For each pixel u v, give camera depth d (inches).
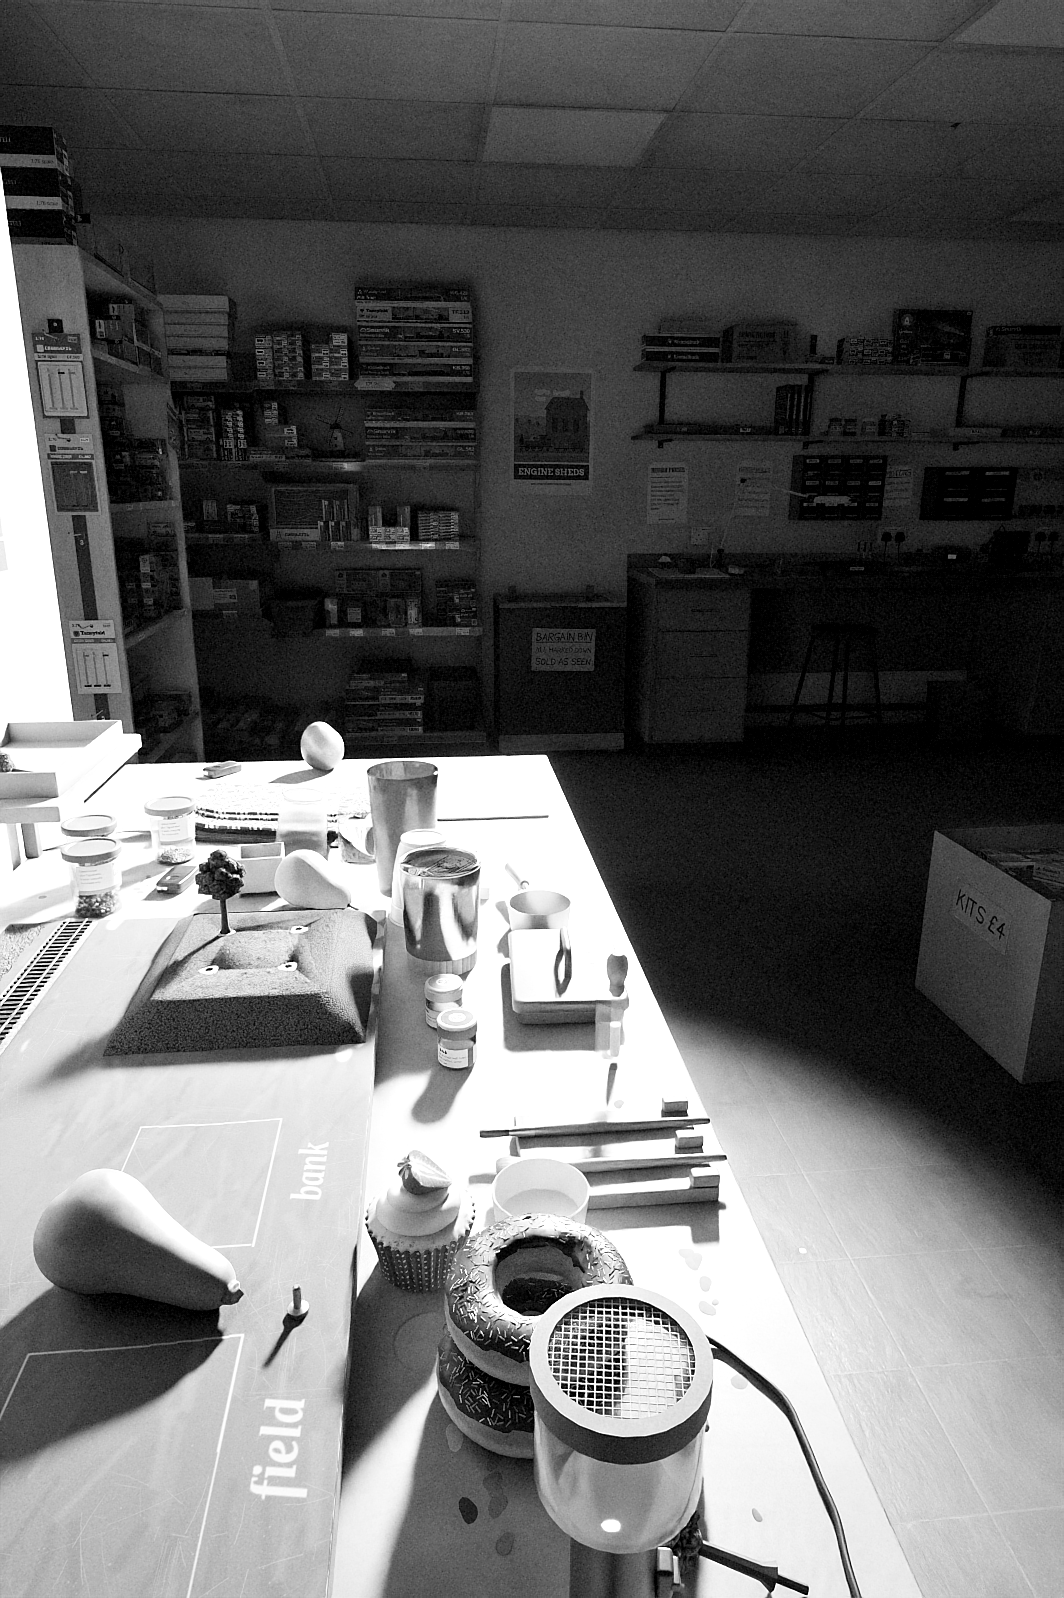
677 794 169.63
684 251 188.65
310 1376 20.94
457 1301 20.99
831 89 119.98
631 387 194.70
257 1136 28.60
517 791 63.25
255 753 184.79
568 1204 25.58
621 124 131.92
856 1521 19.01
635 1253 25.60
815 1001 101.96
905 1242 69.60
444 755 188.49
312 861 45.42
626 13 100.83
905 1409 57.04
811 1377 22.07
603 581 204.99
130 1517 18.07
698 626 183.69
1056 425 205.04
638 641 196.04
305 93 121.89
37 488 55.91
